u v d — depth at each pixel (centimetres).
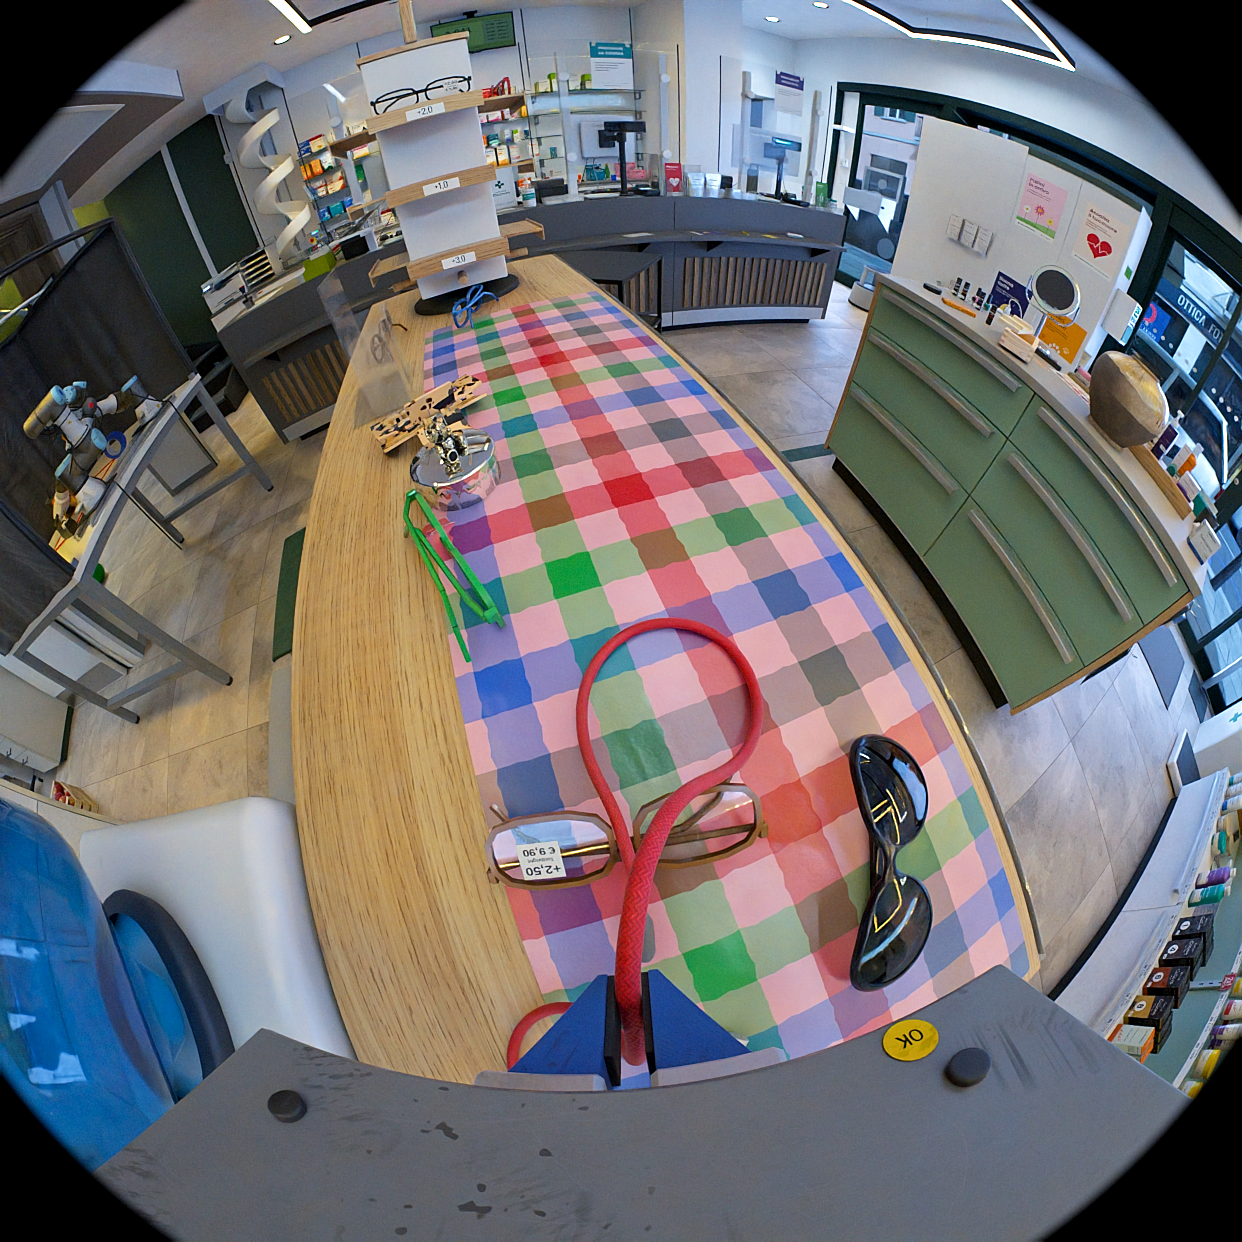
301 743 23.0
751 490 30.7
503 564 28.5
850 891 17.4
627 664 24.5
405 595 27.9
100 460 103.2
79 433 52.0
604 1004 7.4
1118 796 80.7
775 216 165.5
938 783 19.4
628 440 34.2
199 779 111.2
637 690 23.7
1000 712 108.2
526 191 134.8
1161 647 104.8
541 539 29.3
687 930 17.4
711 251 184.2
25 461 54.2
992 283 148.6
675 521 29.5
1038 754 98.3
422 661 25.4
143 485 239.2
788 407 188.6
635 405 36.8
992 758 101.3
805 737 21.7
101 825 62.5
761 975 15.8
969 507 98.0
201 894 15.0
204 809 18.2
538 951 17.2
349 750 22.7
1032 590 80.9
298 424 193.3
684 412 36.0
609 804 18.4
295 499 180.5
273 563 159.8
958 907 15.6
